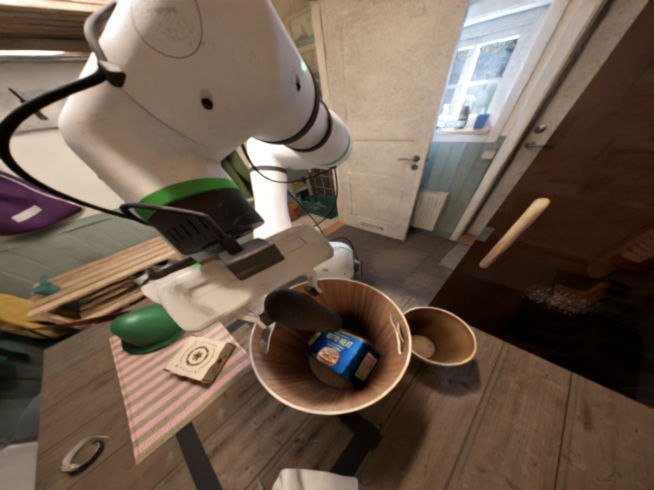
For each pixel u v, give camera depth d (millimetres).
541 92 1019
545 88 1002
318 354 383
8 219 726
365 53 1136
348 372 332
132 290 1015
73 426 472
